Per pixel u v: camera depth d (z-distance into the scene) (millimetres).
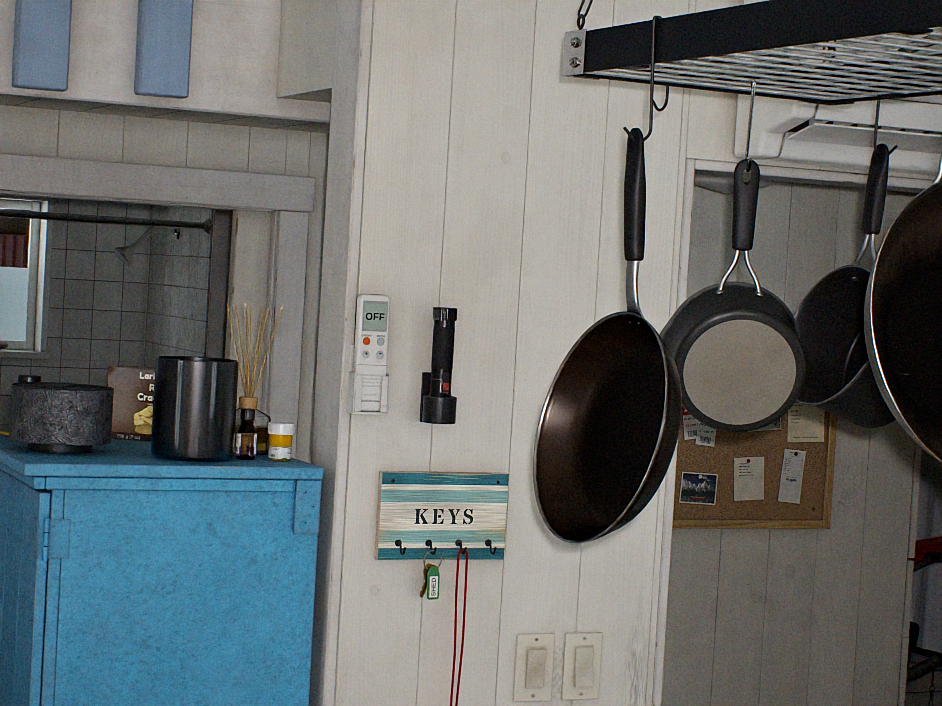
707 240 4848
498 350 3319
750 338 2431
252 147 4375
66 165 4195
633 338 2330
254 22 3542
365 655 3255
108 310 7501
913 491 5130
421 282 3256
